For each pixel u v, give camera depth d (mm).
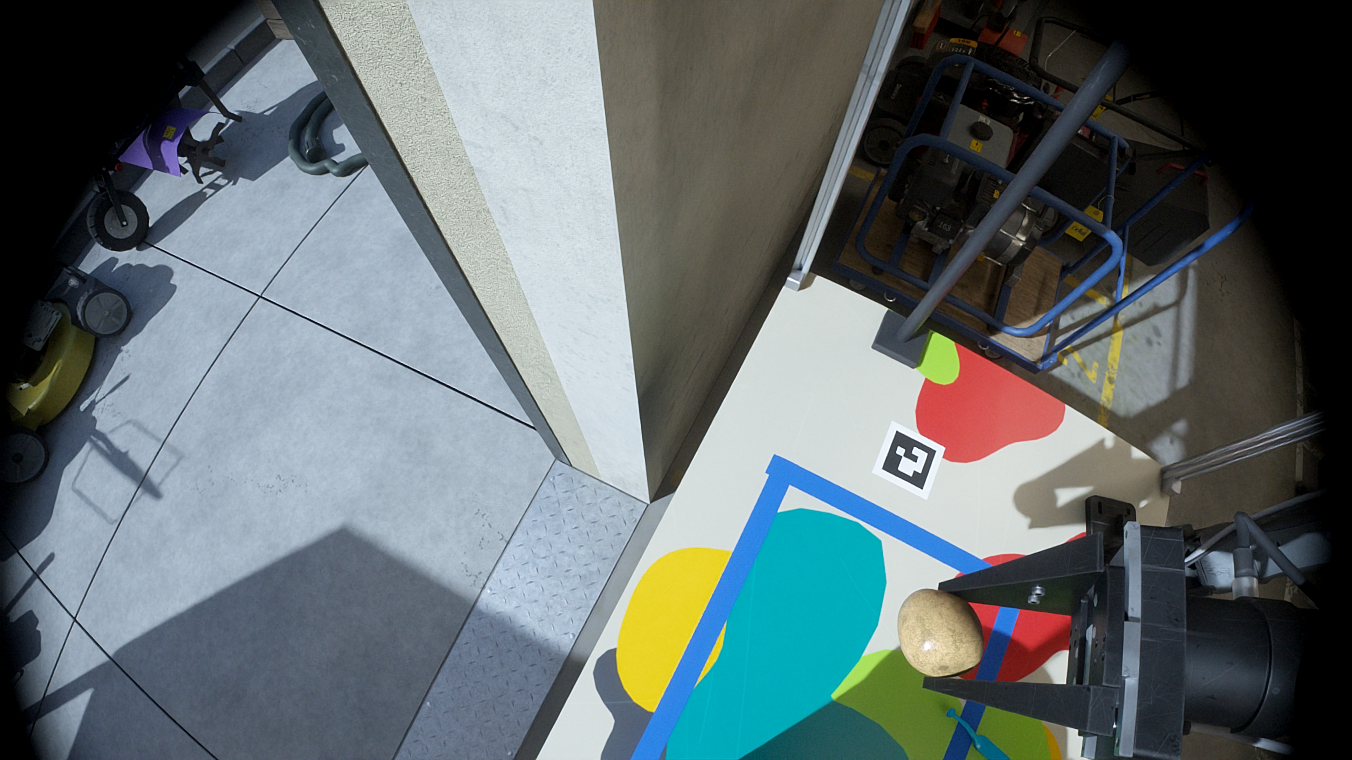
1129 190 1286
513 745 1234
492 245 505
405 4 251
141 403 1449
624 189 368
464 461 1395
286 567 1331
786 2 451
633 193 386
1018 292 1373
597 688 501
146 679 1253
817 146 1128
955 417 563
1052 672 501
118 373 1478
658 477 1289
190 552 1338
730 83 442
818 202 479
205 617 1297
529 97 297
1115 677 162
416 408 1430
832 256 1543
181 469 1395
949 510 540
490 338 760
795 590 522
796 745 489
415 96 333
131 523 1357
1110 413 1437
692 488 544
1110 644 168
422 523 1358
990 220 374
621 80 283
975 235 397
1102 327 1507
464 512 1365
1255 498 1379
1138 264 1575
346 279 1534
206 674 1262
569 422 1007
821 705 497
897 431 559
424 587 1321
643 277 506
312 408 1434
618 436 937
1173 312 1533
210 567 1329
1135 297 1003
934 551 530
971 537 533
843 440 556
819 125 1011
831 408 564
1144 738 152
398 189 465
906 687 500
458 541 1348
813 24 579
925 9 1597
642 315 563
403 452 1402
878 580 524
